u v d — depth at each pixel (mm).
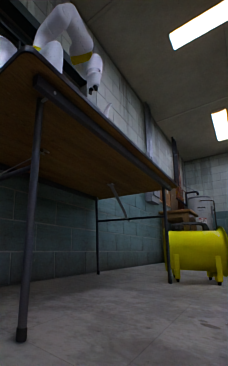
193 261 1519
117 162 1167
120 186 1624
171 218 3618
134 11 2203
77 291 1131
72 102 690
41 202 1546
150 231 3290
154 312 792
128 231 2660
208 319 727
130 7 2167
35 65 551
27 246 565
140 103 3529
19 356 456
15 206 1363
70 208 1802
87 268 1904
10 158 1147
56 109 727
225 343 543
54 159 1147
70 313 757
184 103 3579
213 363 446
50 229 1590
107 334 582
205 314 782
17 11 1560
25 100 685
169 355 475
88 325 645
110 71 2720
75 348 497
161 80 3100
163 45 2565
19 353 469
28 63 546
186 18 2258
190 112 3810
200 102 3545
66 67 2040
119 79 2927
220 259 1435
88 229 1983
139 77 3055
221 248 1447
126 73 2990
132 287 1283
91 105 708
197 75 2996
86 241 1935
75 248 1799
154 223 3473
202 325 668
